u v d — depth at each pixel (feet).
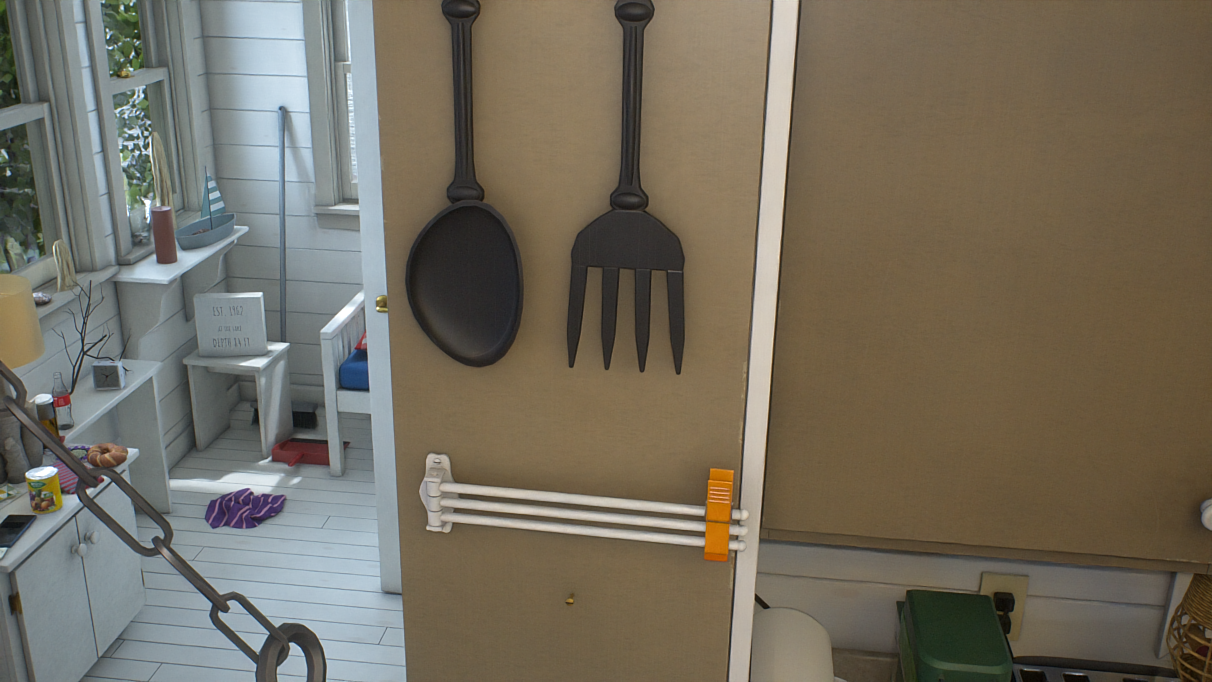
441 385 3.747
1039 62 4.018
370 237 11.022
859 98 4.136
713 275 3.504
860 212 4.277
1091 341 4.335
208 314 14.844
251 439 15.797
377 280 11.162
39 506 10.082
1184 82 3.981
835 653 6.096
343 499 14.307
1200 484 4.476
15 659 9.728
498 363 3.694
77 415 11.979
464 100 3.360
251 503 13.963
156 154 14.046
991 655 4.893
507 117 3.416
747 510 3.772
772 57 3.268
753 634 5.080
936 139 4.152
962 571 5.900
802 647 4.938
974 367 4.427
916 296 4.360
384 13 3.356
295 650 11.484
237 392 16.813
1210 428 4.394
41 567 9.908
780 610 5.170
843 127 4.178
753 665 4.874
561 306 3.600
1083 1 3.933
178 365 15.084
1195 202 4.114
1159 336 4.297
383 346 11.394
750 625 3.920
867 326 4.424
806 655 4.898
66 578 10.296
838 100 4.147
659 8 3.254
